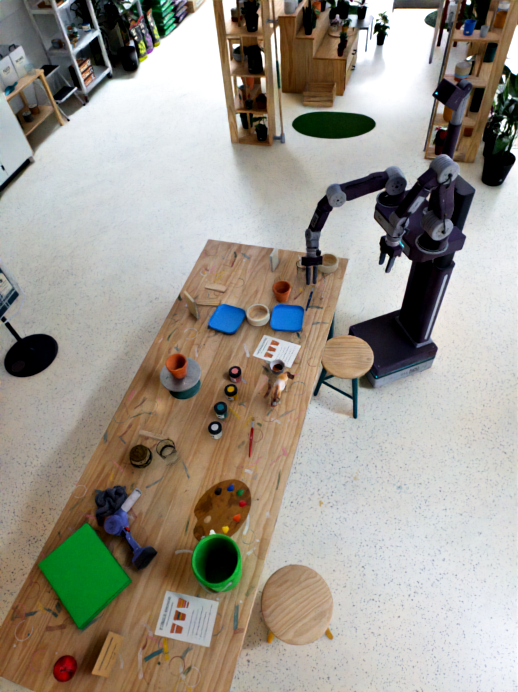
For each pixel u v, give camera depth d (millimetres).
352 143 4911
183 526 1965
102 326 3703
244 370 2404
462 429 2921
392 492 2730
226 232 4243
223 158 4964
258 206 4425
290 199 4444
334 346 2818
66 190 4876
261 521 1948
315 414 3074
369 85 5613
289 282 2744
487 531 2560
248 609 1762
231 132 5032
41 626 1791
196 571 1683
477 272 3683
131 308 3790
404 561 2509
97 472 2144
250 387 2340
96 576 1845
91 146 5359
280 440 2156
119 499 1999
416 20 6598
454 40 3795
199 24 7242
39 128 5727
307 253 2579
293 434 2168
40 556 1945
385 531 2607
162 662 1687
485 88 3997
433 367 3205
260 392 2318
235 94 5493
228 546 1809
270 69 4514
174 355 2246
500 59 3803
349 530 2627
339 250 3971
